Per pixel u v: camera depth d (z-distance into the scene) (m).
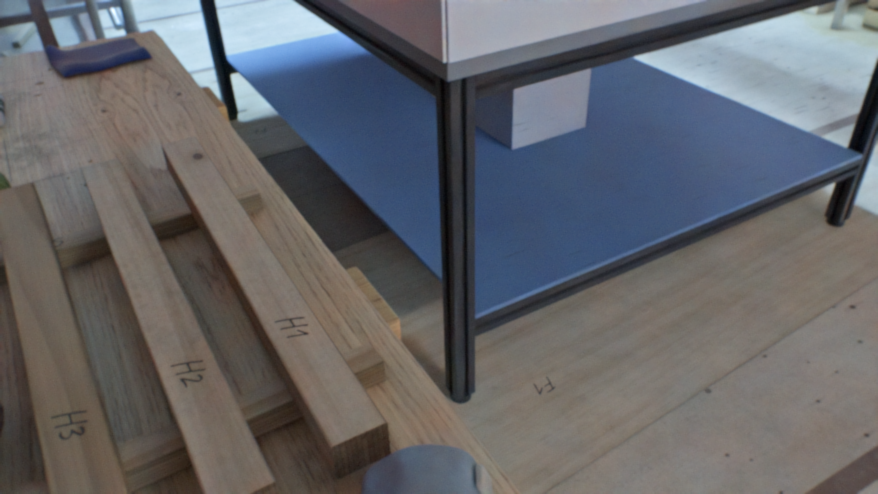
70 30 3.656
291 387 0.466
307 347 0.474
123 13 2.590
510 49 1.087
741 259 1.867
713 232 1.654
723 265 1.848
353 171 1.848
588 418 1.446
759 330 1.643
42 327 0.500
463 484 0.368
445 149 1.168
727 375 1.535
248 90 2.915
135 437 0.480
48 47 1.086
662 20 1.219
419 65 1.142
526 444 1.398
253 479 0.389
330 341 0.478
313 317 0.499
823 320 1.668
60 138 0.864
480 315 1.376
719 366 1.553
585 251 1.525
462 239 1.265
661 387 1.509
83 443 0.414
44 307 0.518
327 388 0.443
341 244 1.992
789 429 1.410
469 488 0.369
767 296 1.741
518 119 1.873
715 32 1.318
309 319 0.497
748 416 1.441
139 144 0.844
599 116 2.069
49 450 0.410
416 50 1.113
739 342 1.612
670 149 1.889
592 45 1.180
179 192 0.748
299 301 0.514
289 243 0.663
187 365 0.463
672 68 2.965
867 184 2.153
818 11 3.460
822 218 2.011
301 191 2.239
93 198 0.644
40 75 1.041
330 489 0.441
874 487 1.296
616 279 1.815
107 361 0.541
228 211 0.618
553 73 1.167
